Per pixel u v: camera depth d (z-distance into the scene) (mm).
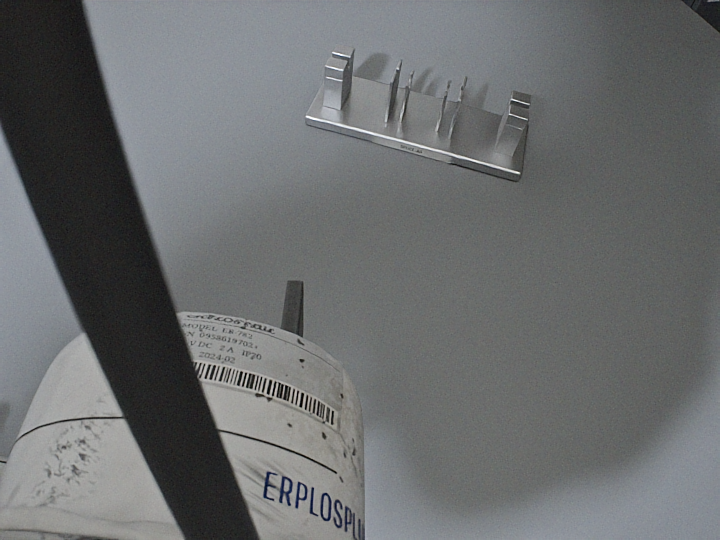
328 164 334
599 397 270
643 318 298
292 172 328
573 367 278
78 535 63
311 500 90
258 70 374
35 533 62
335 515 92
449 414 259
